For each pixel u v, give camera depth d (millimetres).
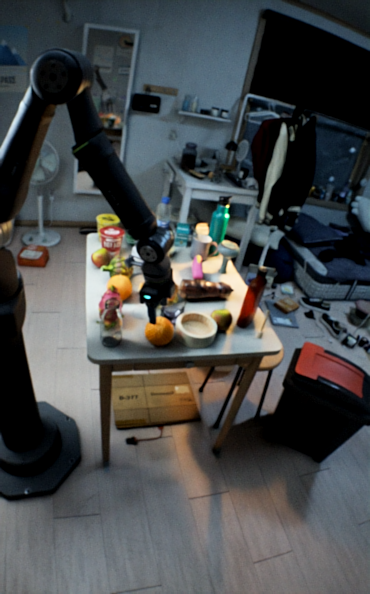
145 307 1127
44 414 1345
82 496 1239
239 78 2560
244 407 1788
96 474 1329
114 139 2536
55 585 951
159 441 1525
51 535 1086
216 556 1156
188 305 1184
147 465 1416
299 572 1144
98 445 1439
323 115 2876
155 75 2393
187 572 1089
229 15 2203
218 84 2556
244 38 2347
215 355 1019
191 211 3271
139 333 1021
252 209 2563
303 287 2887
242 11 2200
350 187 3691
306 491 1448
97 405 1606
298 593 1076
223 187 2363
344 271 2810
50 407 1481
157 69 2366
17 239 2672
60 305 2130
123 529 1173
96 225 3085
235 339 1090
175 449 1509
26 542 1040
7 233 762
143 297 822
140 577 1043
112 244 1277
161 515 1250
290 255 2884
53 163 2303
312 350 1477
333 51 2514
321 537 1275
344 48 2490
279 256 2827
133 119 2578
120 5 1986
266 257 2904
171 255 1425
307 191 2344
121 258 1157
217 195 2418
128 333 1011
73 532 1117
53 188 2756
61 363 1760
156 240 724
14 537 1041
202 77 2490
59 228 2959
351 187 3683
